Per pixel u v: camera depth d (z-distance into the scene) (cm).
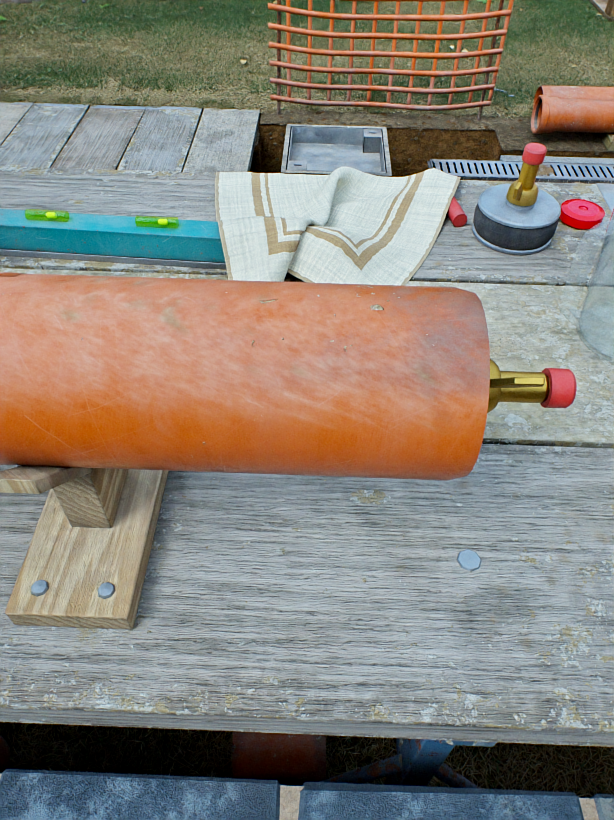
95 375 30.7
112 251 67.8
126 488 46.4
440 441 31.4
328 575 44.1
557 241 72.9
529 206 69.8
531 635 41.4
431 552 45.4
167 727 40.4
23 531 46.2
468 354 30.5
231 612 42.2
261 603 42.7
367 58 291.4
